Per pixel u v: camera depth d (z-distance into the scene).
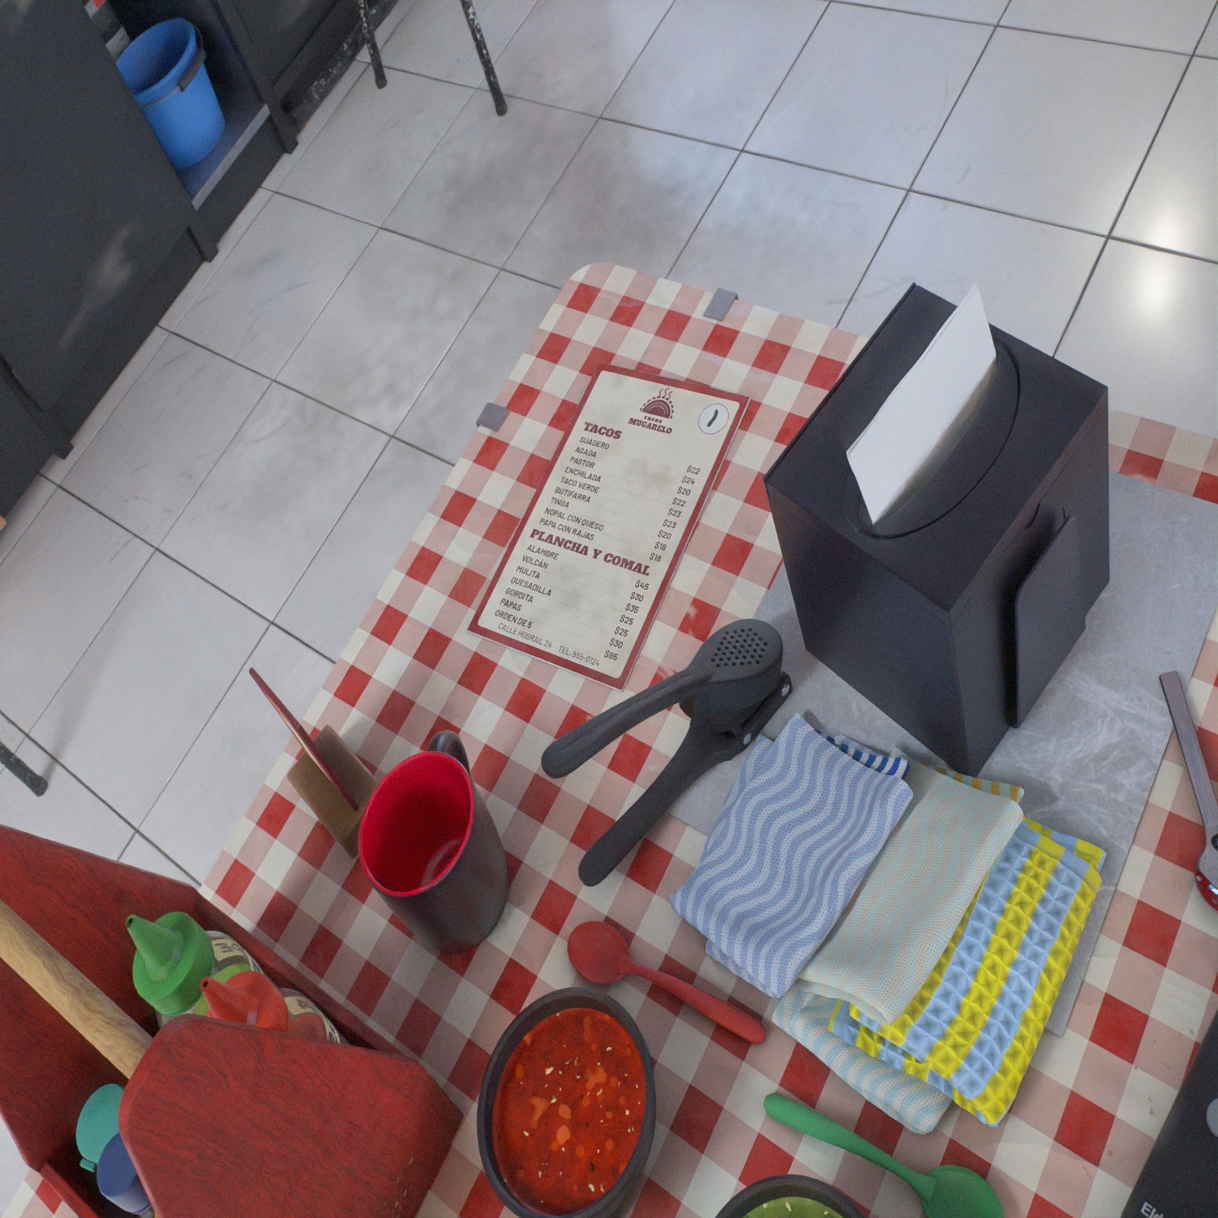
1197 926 0.737
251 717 2.104
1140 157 2.040
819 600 0.839
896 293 2.076
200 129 2.721
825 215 2.214
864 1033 0.754
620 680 0.949
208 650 2.211
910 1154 0.730
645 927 0.850
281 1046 0.672
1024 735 0.824
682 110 2.479
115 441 2.580
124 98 2.502
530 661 0.987
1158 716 0.801
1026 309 1.972
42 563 2.473
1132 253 1.955
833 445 0.792
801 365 1.038
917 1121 0.720
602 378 1.104
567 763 0.787
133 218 2.576
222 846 1.997
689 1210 0.755
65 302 2.505
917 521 0.745
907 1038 0.728
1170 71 2.106
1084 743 0.808
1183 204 1.967
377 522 2.222
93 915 0.831
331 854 0.963
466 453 1.118
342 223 2.675
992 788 0.792
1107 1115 0.706
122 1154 0.686
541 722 0.956
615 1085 0.752
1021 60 2.235
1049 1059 0.729
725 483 1.006
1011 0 2.317
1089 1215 0.686
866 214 2.182
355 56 2.960
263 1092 0.668
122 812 2.099
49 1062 0.828
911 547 0.738
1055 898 0.748
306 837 0.978
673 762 0.887
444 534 1.081
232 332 2.623
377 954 0.909
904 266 2.098
